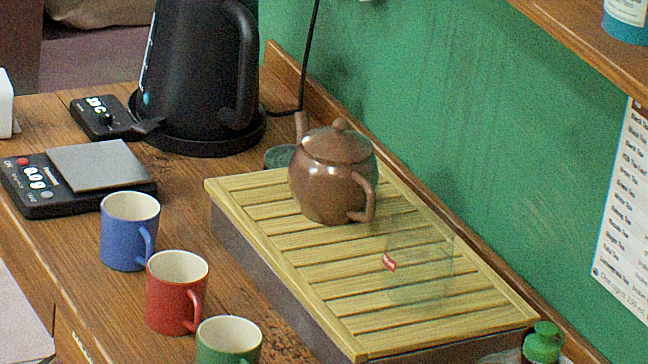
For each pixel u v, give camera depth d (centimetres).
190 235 219.4
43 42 430.6
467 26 215.7
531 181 206.6
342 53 243.6
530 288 207.5
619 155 190.5
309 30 238.2
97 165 226.2
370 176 209.9
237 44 233.7
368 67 237.7
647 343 189.7
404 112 230.6
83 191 220.9
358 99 240.9
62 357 216.2
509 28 207.8
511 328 197.4
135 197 213.8
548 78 201.8
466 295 201.1
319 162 208.8
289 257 205.2
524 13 177.9
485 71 213.1
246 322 192.0
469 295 201.2
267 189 218.3
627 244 190.6
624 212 190.6
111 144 231.3
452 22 218.5
